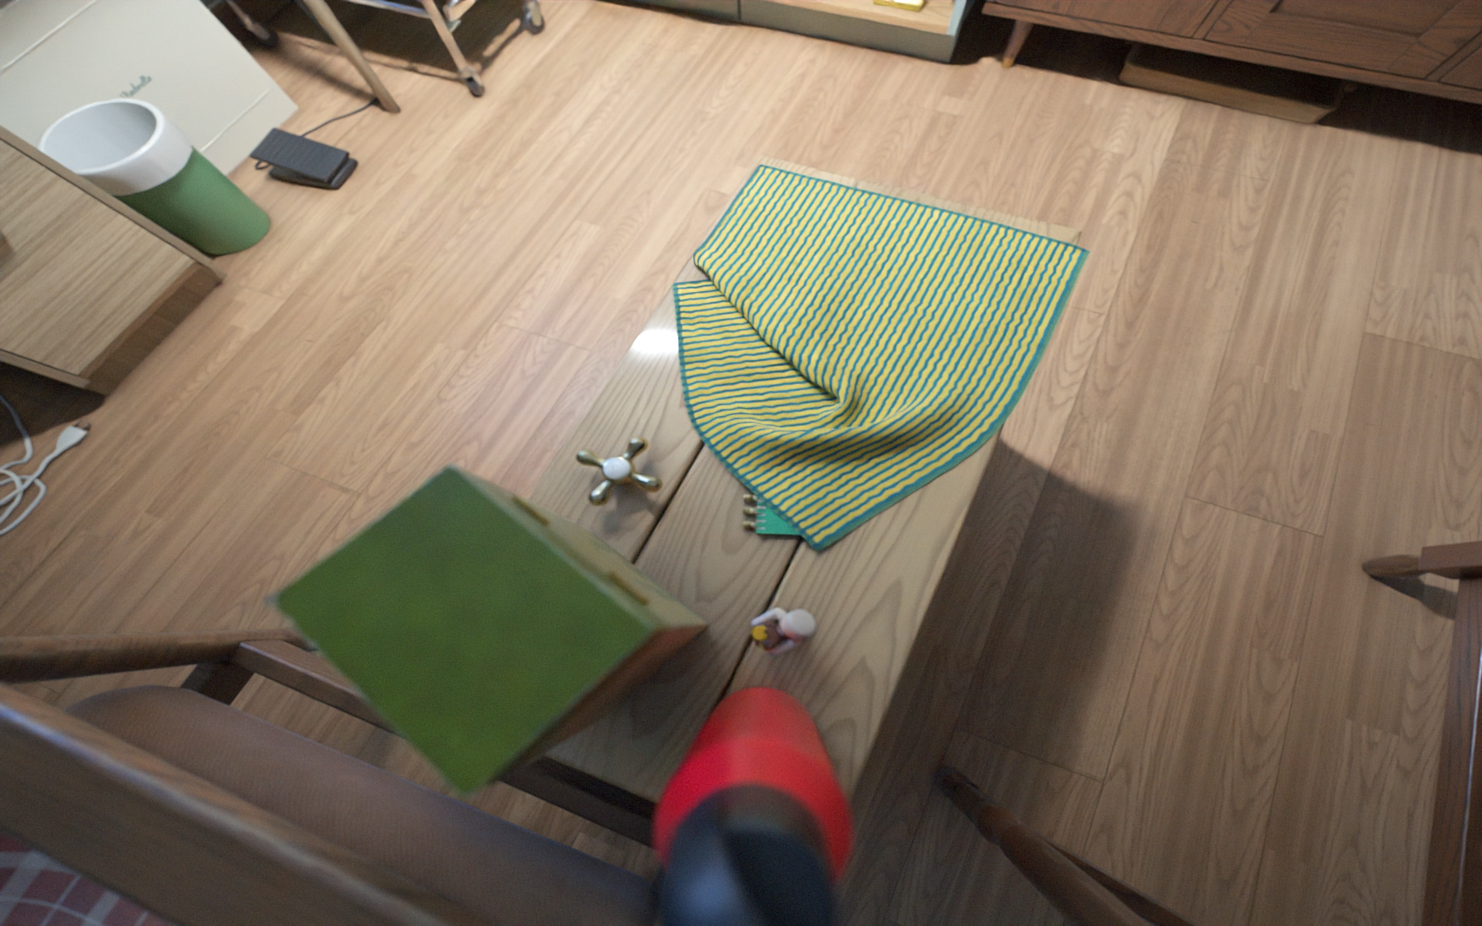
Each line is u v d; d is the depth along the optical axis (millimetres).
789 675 411
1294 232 1059
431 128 1242
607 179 1171
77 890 356
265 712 834
